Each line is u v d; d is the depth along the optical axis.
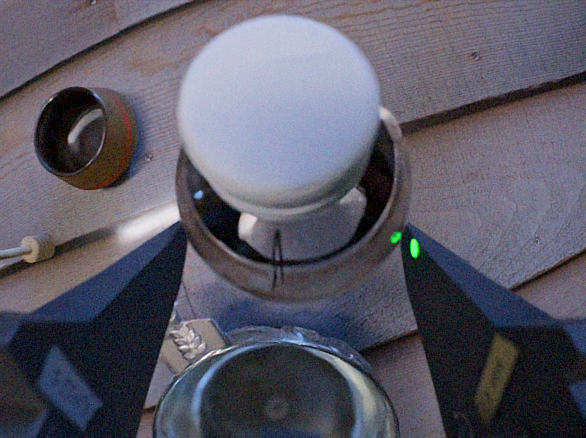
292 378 0.290
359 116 0.055
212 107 0.056
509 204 0.287
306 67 0.056
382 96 0.283
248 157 0.055
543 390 0.054
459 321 0.087
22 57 0.279
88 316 0.074
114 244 0.286
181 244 0.122
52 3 0.278
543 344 0.056
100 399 0.075
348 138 0.055
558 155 0.286
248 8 0.280
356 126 0.055
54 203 0.285
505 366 0.067
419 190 0.286
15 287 0.287
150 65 0.281
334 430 0.292
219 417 0.291
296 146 0.055
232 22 0.280
